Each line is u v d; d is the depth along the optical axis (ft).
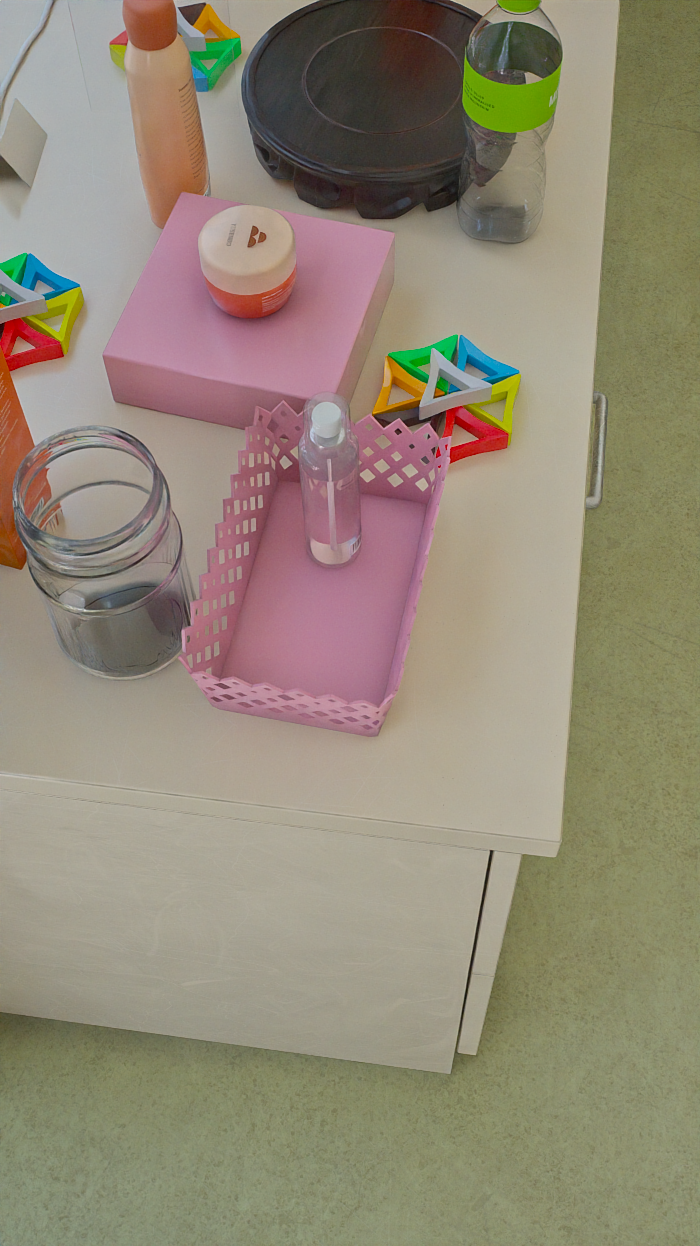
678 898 4.679
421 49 3.651
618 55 6.791
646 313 5.964
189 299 3.191
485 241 3.490
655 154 6.445
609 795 4.868
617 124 6.549
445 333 3.343
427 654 2.909
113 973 3.939
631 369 5.813
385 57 3.638
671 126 6.536
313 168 3.442
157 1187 4.254
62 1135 4.334
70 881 3.300
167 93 3.164
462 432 3.194
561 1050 4.437
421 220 3.530
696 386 5.762
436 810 2.736
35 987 4.194
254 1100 4.377
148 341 3.131
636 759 4.934
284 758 2.797
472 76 3.082
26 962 3.967
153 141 3.276
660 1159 4.269
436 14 3.720
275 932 3.416
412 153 3.457
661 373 5.799
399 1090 4.385
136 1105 4.375
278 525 3.064
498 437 3.129
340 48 3.658
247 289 3.047
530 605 2.963
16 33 3.920
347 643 2.914
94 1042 4.475
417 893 3.044
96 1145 4.318
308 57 3.643
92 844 3.063
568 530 3.056
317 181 3.490
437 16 3.716
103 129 3.717
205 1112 4.361
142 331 3.146
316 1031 4.178
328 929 3.340
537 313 3.369
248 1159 4.290
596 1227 4.176
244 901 3.249
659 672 5.104
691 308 5.974
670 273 6.076
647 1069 4.403
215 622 2.956
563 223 3.516
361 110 3.538
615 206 6.283
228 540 2.868
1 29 3.930
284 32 3.694
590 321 3.354
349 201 3.502
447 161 3.432
